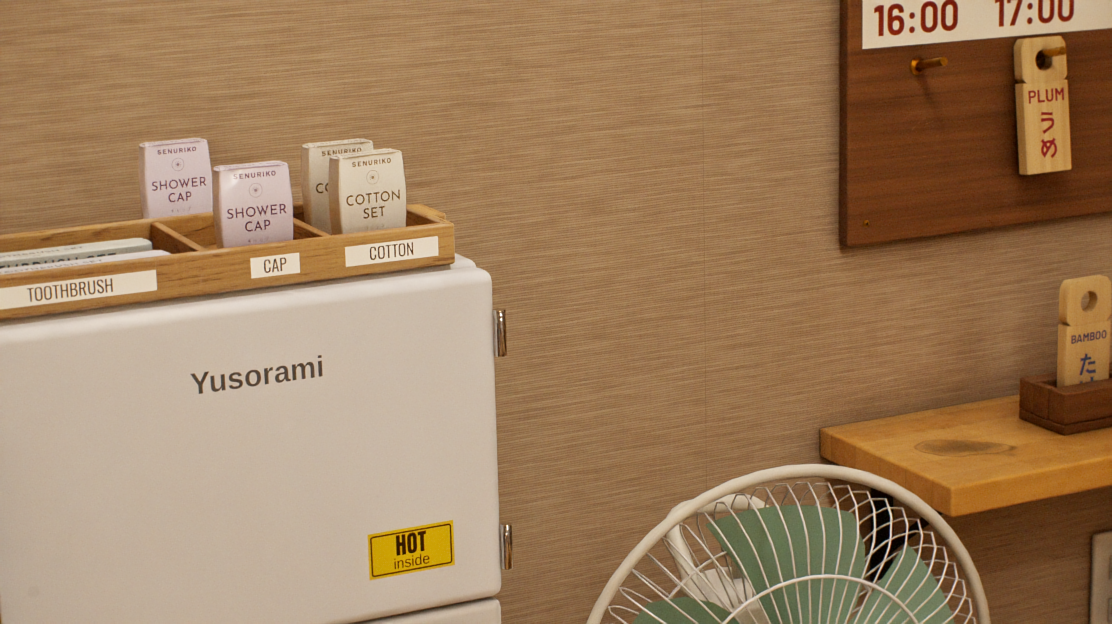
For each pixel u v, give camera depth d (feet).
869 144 6.820
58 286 4.648
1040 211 7.154
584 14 6.381
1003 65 6.983
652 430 6.741
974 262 7.145
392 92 6.172
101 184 5.864
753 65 6.654
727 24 6.589
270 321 4.788
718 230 6.709
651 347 6.685
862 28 6.731
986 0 6.907
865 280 6.975
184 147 5.372
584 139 6.456
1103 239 7.358
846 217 6.843
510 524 5.132
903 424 7.012
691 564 5.656
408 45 6.166
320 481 4.910
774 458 6.953
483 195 6.351
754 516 5.814
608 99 6.466
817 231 6.863
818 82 6.764
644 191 6.574
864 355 7.027
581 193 6.485
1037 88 6.983
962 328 7.174
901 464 6.622
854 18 6.712
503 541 5.137
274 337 4.799
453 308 4.971
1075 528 7.542
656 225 6.613
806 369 6.942
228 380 4.772
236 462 4.815
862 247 6.946
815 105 6.774
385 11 6.118
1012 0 6.950
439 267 5.045
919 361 7.124
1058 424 6.866
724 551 5.947
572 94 6.413
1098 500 7.563
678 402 6.762
